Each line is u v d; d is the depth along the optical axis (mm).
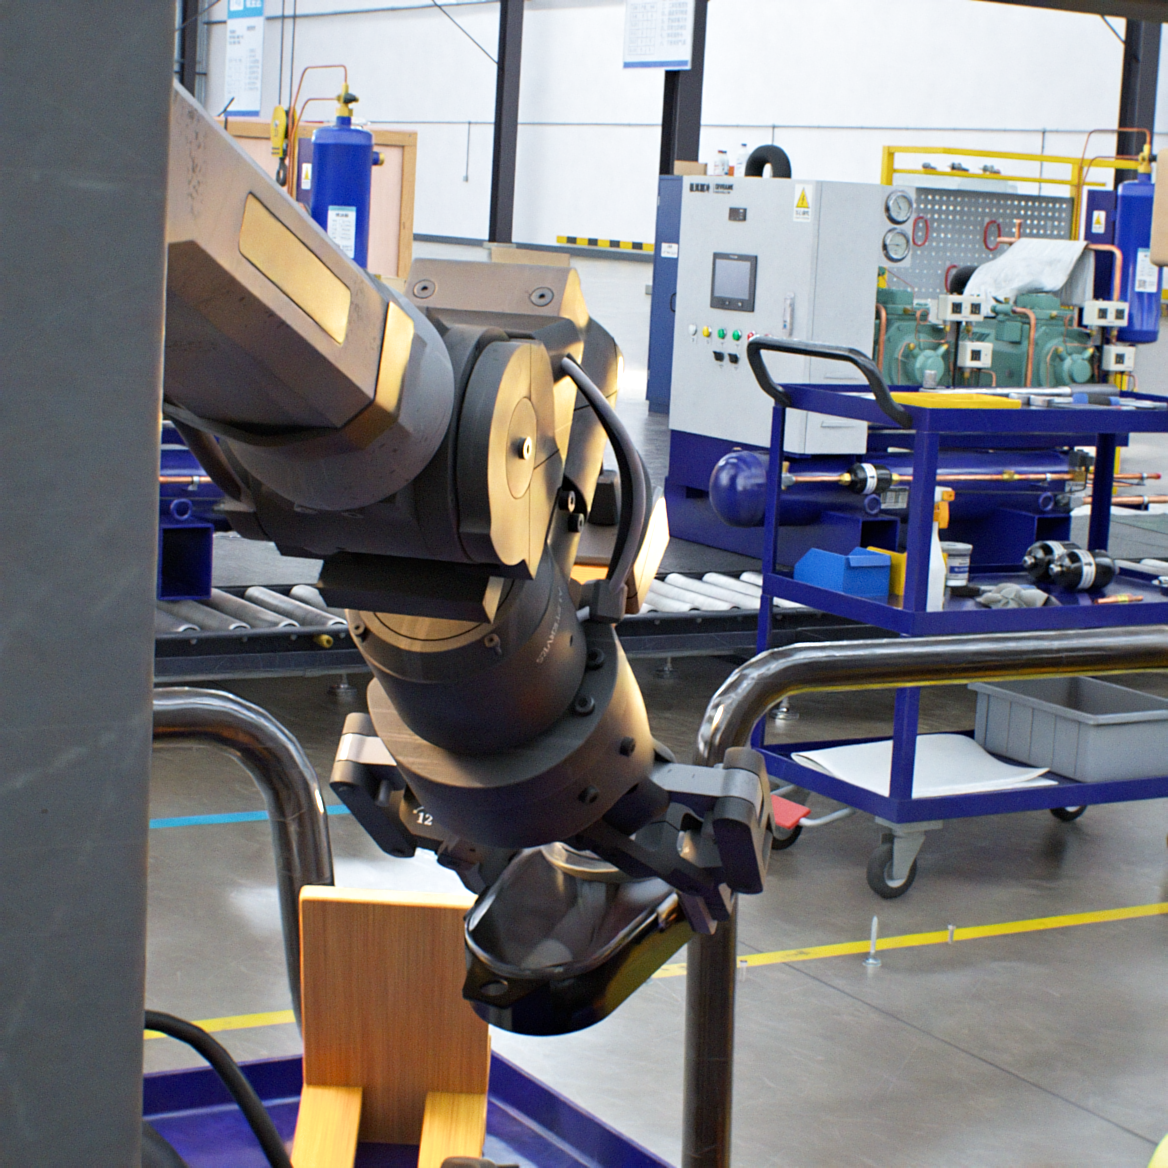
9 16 316
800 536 6658
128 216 328
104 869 340
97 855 339
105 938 342
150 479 335
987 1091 3576
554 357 685
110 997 344
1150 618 4708
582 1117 1073
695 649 5940
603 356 738
